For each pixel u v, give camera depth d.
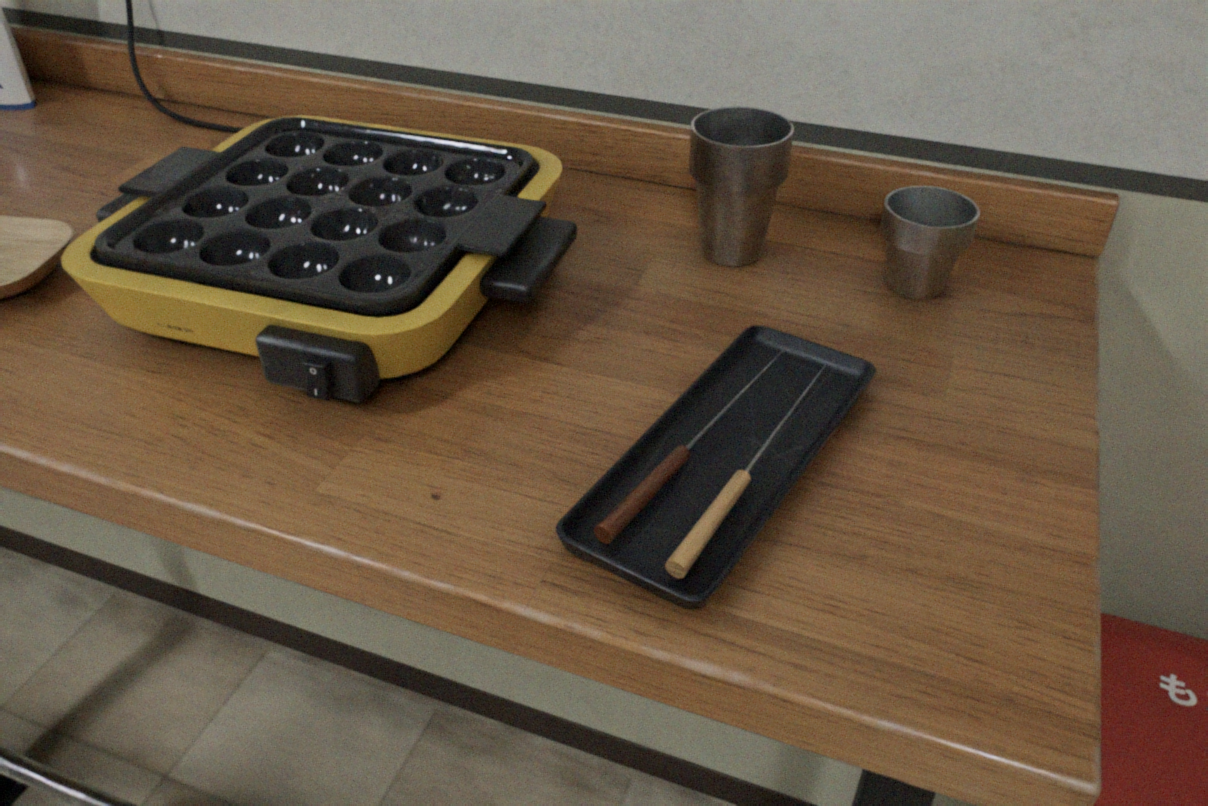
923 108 0.720
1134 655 0.805
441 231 0.628
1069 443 0.551
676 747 1.320
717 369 0.590
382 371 0.566
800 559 0.484
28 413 0.574
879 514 0.508
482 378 0.600
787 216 0.761
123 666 1.524
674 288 0.680
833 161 0.739
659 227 0.748
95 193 0.795
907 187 0.666
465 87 0.850
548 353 0.620
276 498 0.518
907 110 0.725
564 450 0.548
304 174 0.691
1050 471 0.533
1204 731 0.750
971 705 0.418
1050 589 0.468
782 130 0.673
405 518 0.506
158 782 1.372
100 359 0.616
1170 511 0.838
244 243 0.625
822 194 0.758
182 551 1.502
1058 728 0.410
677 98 0.785
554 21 0.785
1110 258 0.733
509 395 0.587
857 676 0.430
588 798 1.351
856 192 0.747
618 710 1.319
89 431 0.562
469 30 0.817
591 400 0.583
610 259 0.711
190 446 0.551
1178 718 0.759
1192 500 0.825
